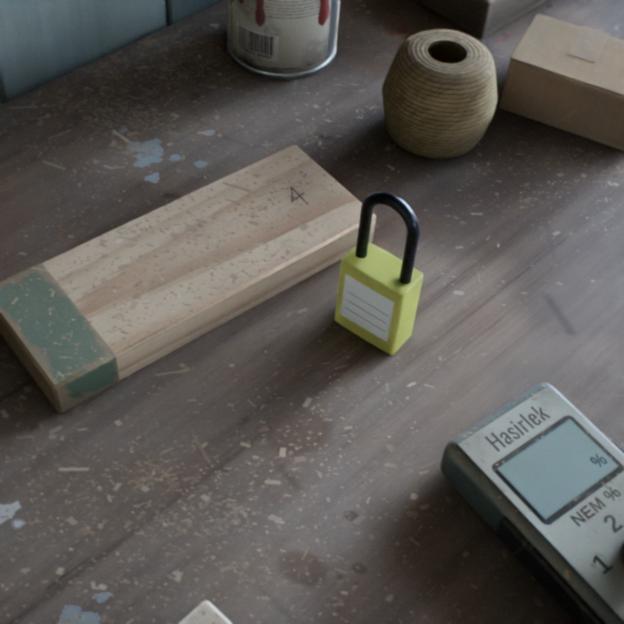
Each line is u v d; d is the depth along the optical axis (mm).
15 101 636
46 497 454
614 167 626
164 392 495
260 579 434
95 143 614
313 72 670
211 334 521
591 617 407
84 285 509
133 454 471
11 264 545
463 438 456
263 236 539
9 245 554
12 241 556
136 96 646
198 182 596
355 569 440
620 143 633
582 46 639
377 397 501
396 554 445
